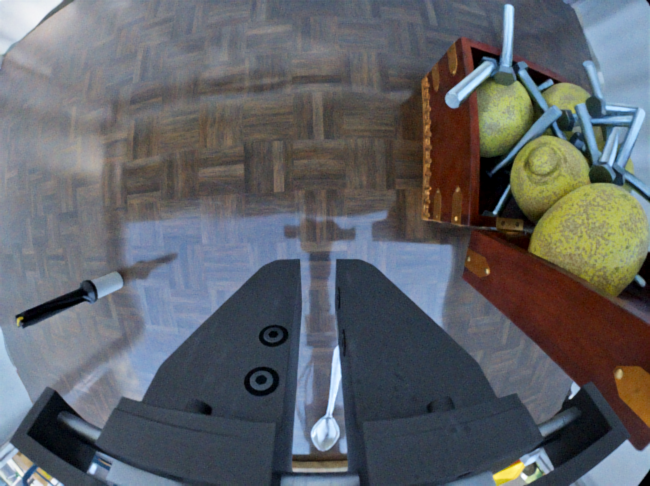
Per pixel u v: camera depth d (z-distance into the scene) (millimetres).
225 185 274
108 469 736
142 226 281
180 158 270
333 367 301
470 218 178
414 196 275
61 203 276
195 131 265
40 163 266
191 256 286
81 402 334
